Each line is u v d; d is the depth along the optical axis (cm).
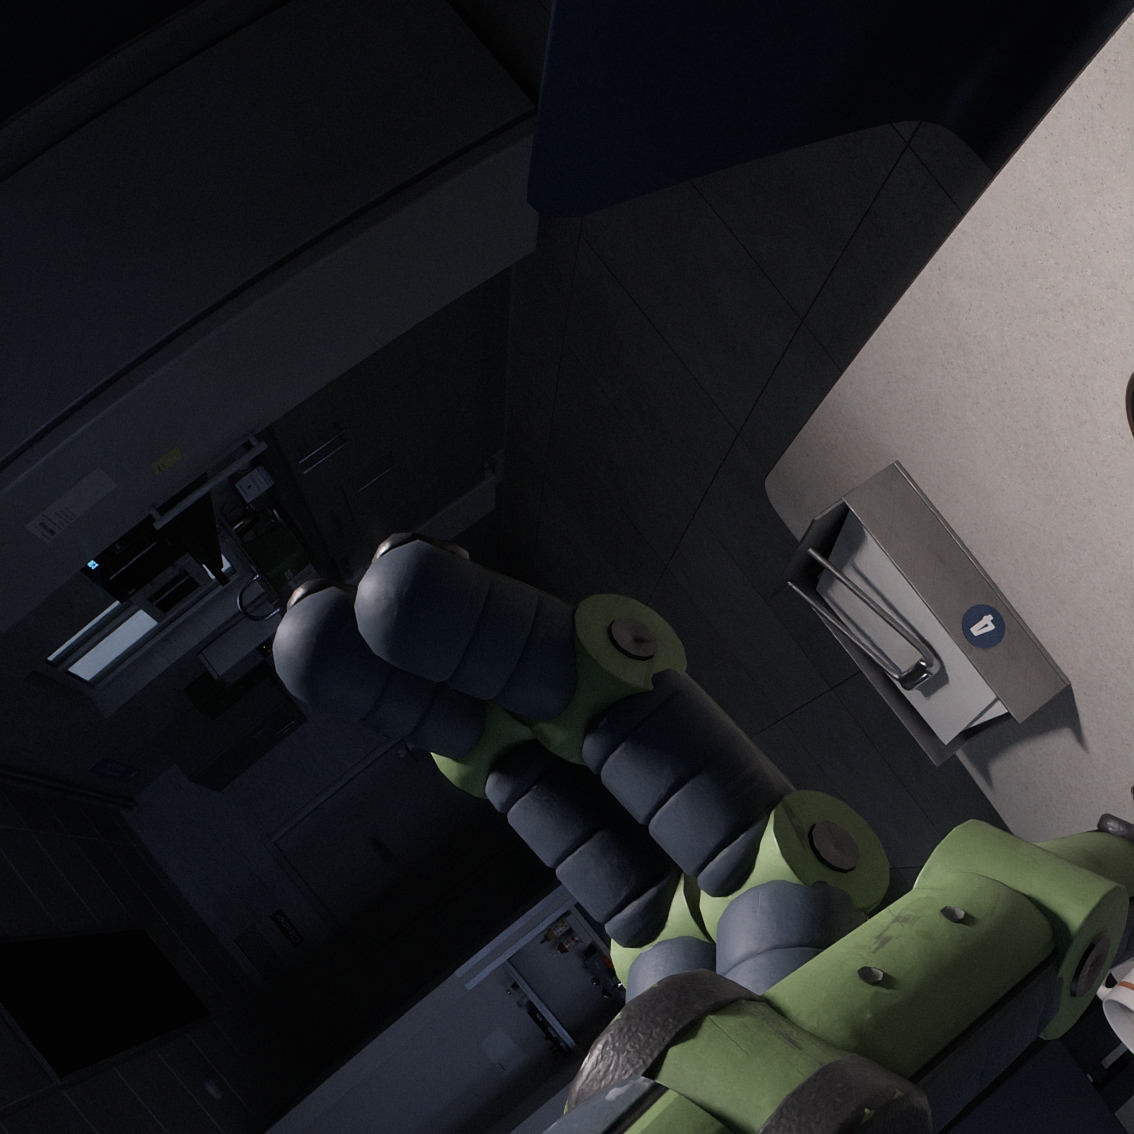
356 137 225.6
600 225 265.3
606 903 15.1
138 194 213.3
